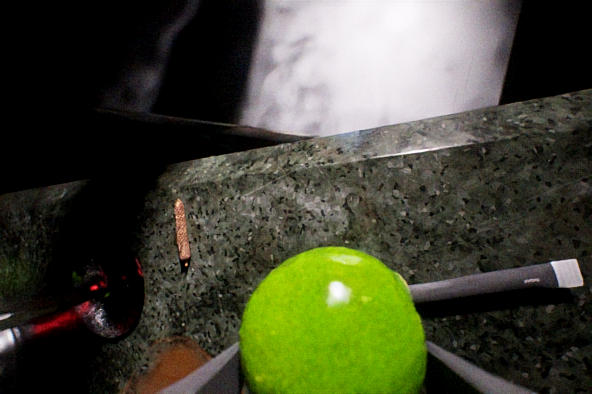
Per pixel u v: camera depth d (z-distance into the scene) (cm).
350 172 14.0
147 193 18.4
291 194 15.0
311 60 22.4
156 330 17.8
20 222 22.7
